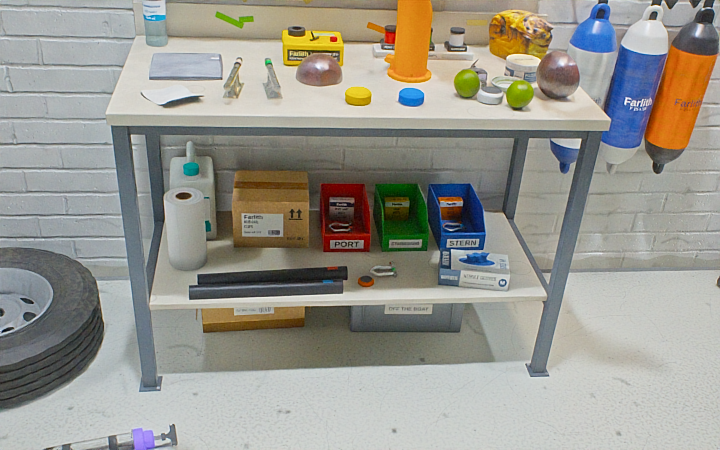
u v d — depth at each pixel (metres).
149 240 2.795
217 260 2.469
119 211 2.717
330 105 2.023
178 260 2.390
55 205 2.674
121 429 2.250
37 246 2.750
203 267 2.432
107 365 2.472
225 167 2.678
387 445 2.269
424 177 2.800
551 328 2.474
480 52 2.472
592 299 2.963
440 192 2.758
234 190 2.506
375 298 2.357
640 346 2.741
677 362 2.681
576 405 2.466
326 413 2.361
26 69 2.412
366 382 2.488
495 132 2.077
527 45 2.306
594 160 2.158
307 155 2.694
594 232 3.030
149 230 2.773
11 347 2.227
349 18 2.435
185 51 2.291
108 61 2.431
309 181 2.749
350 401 2.411
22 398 2.277
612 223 3.018
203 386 2.422
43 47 2.383
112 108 1.912
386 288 2.404
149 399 2.359
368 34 2.470
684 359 2.697
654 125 2.701
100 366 2.466
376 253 2.568
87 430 2.238
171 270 2.406
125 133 1.940
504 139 2.759
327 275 2.406
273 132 1.995
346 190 2.705
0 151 2.544
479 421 2.377
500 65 2.380
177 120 1.918
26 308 2.478
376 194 2.684
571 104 2.147
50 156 2.575
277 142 2.653
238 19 2.393
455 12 2.470
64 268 2.568
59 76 2.437
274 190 2.524
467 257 2.437
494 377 2.551
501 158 2.799
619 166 2.881
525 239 3.006
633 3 2.548
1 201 2.640
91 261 2.811
